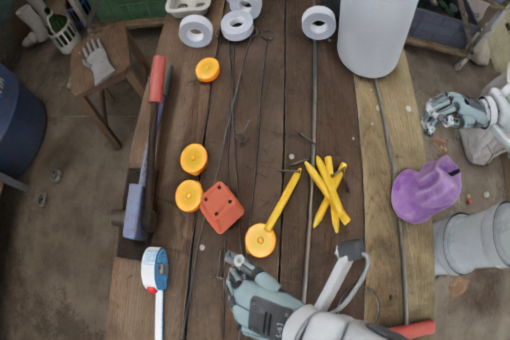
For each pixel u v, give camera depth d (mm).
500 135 271
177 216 451
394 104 510
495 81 1010
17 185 1163
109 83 967
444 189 335
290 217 447
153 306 406
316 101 512
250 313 219
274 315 204
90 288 1111
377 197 453
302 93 518
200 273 423
